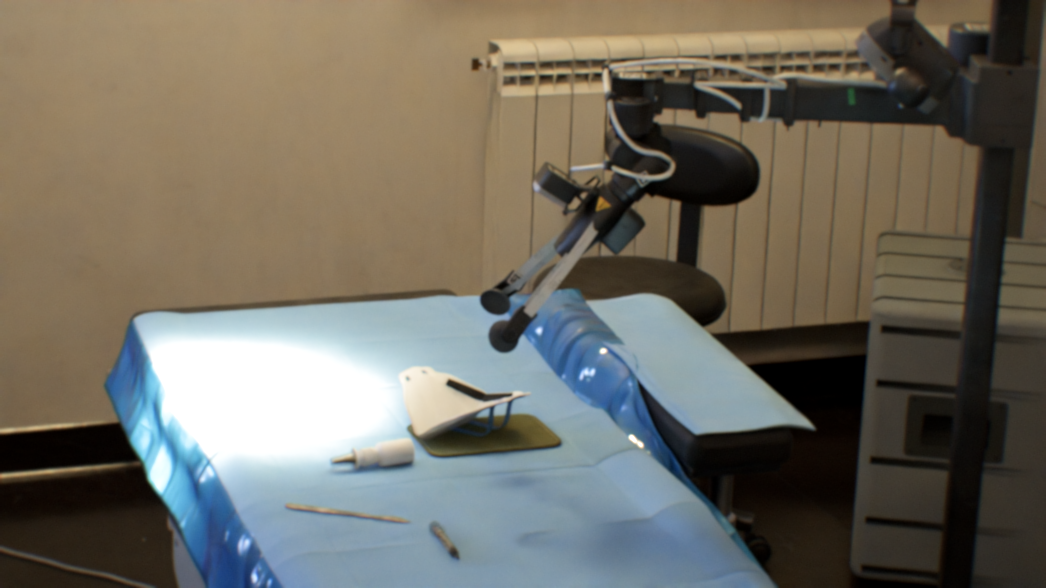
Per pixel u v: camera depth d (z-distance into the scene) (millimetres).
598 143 4951
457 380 3036
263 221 4868
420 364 3218
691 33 5094
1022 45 2737
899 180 5241
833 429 5284
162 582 4337
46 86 4628
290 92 4810
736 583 2571
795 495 4879
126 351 3301
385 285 5007
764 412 2906
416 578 2546
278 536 2645
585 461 2898
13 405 4790
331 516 2700
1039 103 5079
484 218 5004
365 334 3306
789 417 2898
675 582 2571
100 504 4698
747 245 5150
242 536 2686
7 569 4371
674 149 4530
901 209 5264
